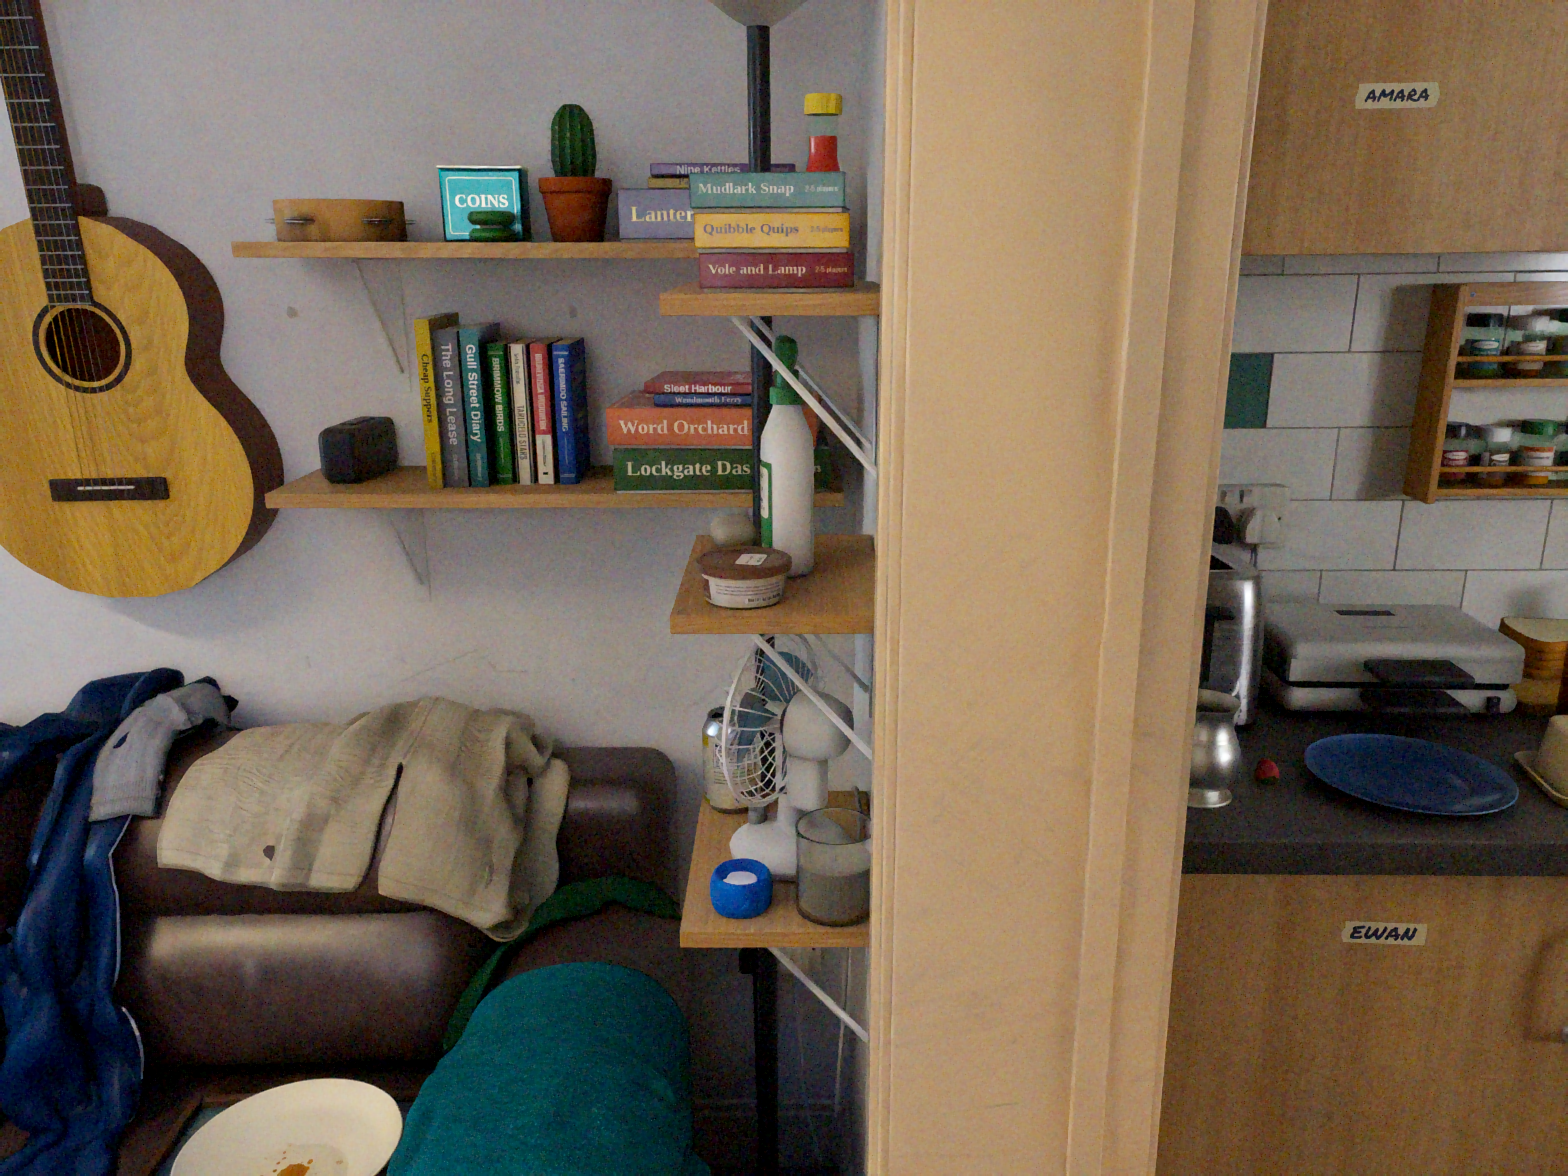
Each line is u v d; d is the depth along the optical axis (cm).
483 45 154.5
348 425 156.3
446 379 150.5
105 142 157.9
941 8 86.4
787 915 119.4
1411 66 126.2
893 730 102.3
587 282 162.5
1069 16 86.5
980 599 98.5
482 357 151.4
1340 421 166.7
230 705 174.0
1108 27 86.7
